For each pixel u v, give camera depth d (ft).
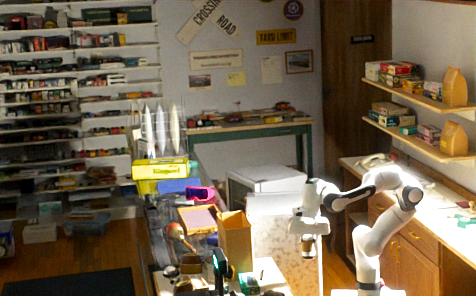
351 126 28.938
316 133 28.366
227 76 27.310
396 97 20.596
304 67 27.751
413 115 19.271
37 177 25.948
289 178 19.769
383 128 19.155
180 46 26.796
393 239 17.542
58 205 25.697
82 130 26.724
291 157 28.379
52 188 26.104
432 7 18.023
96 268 22.282
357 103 28.795
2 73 25.098
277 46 27.428
